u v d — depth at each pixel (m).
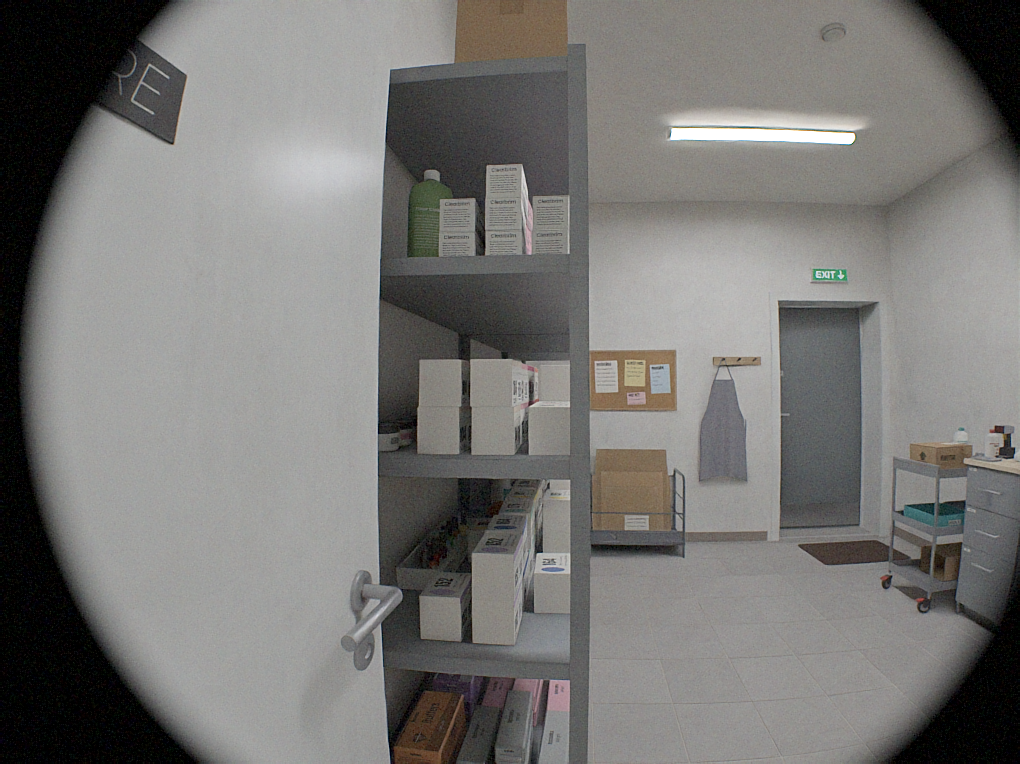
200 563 0.326
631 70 2.172
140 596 0.267
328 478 0.517
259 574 0.393
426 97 0.826
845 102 2.305
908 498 3.446
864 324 3.899
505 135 0.971
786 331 4.016
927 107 2.224
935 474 2.285
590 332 3.863
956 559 2.319
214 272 0.349
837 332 3.979
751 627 2.317
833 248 3.730
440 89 0.803
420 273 0.761
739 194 3.662
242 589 0.370
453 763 0.870
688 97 2.381
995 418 2.571
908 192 3.387
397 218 1.106
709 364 3.778
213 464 0.347
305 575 0.463
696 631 2.313
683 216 3.838
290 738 0.407
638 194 3.714
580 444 0.727
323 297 0.510
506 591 0.777
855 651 1.986
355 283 0.582
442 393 0.801
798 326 4.009
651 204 3.863
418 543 1.242
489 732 0.882
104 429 0.252
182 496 0.314
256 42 0.374
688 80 2.233
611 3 1.735
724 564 3.222
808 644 2.101
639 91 2.345
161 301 0.298
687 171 3.282
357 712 0.546
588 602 0.717
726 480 3.733
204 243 0.337
